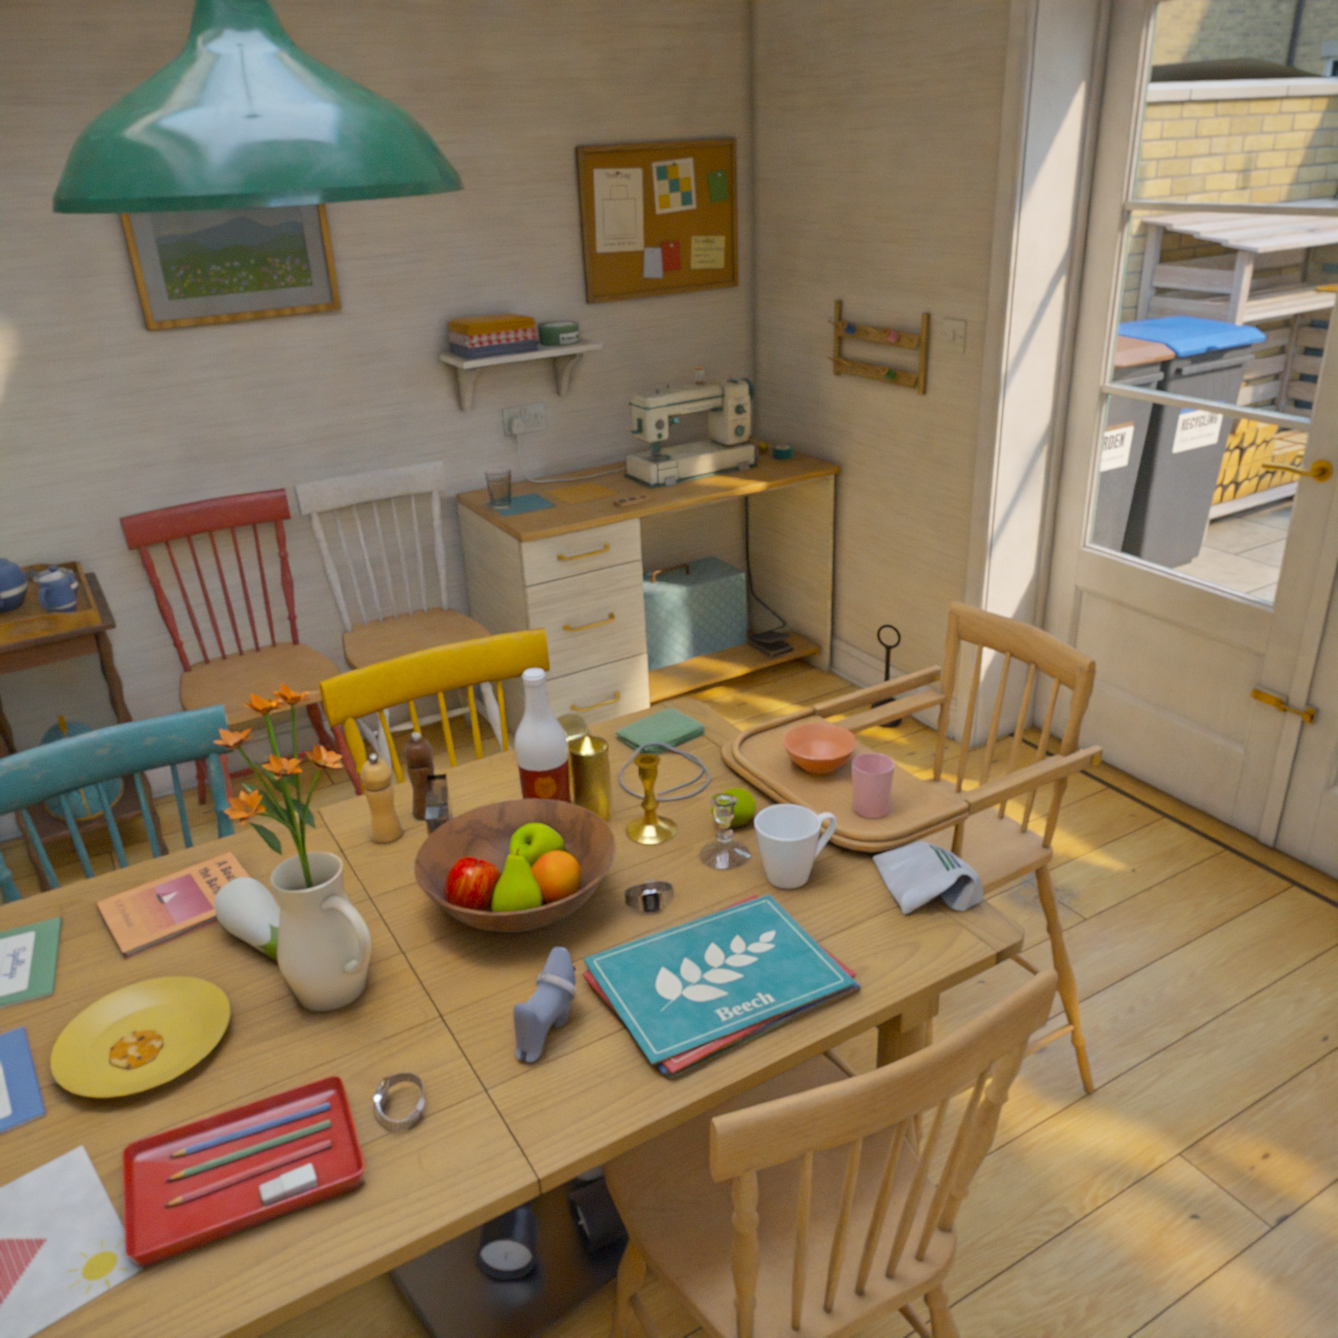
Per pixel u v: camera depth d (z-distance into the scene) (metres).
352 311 3.267
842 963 1.494
